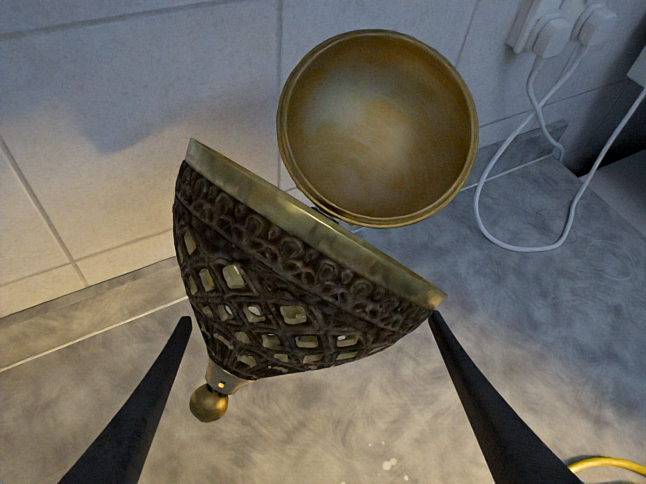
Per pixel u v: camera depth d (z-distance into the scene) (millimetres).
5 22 249
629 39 609
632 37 609
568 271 583
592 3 474
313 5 337
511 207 642
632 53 642
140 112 330
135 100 321
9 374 435
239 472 405
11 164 309
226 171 119
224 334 139
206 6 298
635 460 447
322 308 120
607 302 560
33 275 390
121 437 107
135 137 343
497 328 522
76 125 313
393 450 430
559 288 565
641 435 463
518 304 544
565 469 99
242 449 417
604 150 617
